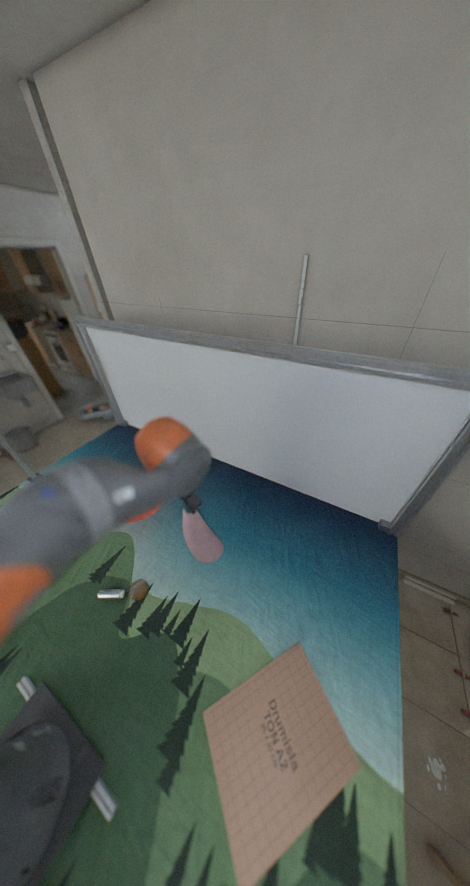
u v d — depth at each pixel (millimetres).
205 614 783
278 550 952
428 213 685
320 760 547
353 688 644
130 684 656
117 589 824
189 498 607
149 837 481
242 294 1074
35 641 733
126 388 1451
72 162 1103
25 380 2555
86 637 739
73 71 900
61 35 811
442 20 522
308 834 481
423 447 764
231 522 1057
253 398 999
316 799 508
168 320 1361
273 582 858
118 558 935
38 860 448
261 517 1076
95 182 1105
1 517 263
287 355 780
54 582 868
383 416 771
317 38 609
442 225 685
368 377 726
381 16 553
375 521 1051
